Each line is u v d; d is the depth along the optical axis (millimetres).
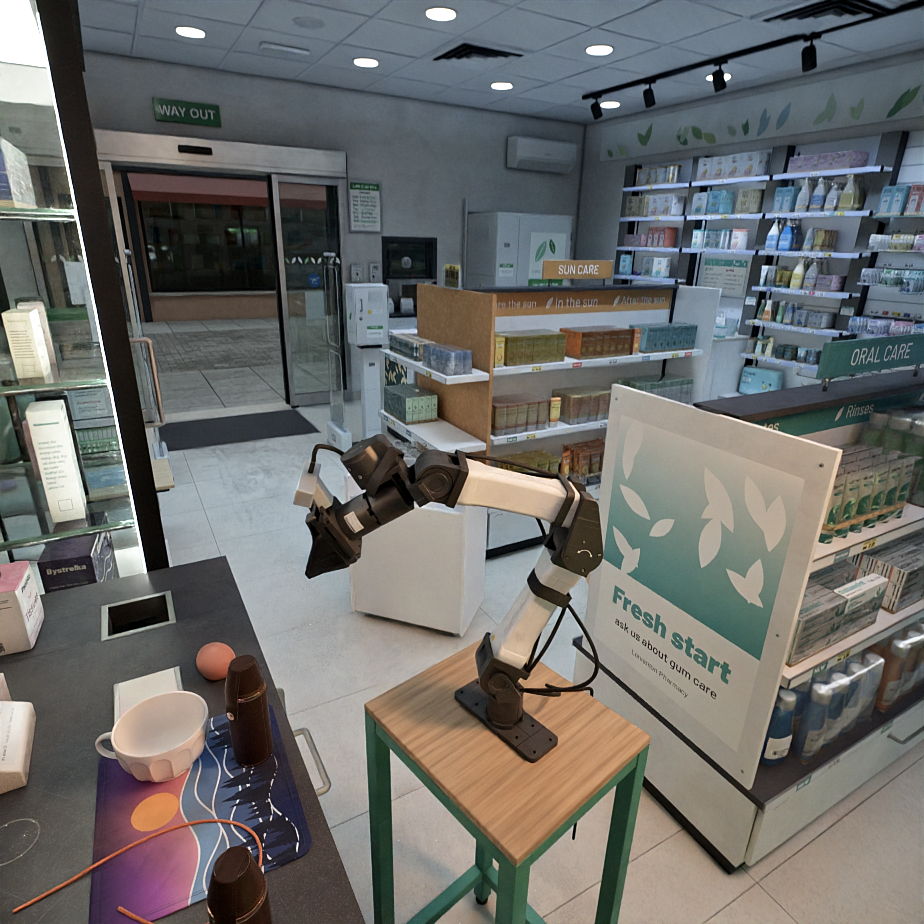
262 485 4126
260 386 6854
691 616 1583
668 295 3715
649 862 1666
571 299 3355
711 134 5371
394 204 5940
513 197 6559
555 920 1518
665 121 5774
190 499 3880
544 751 971
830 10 3310
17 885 679
